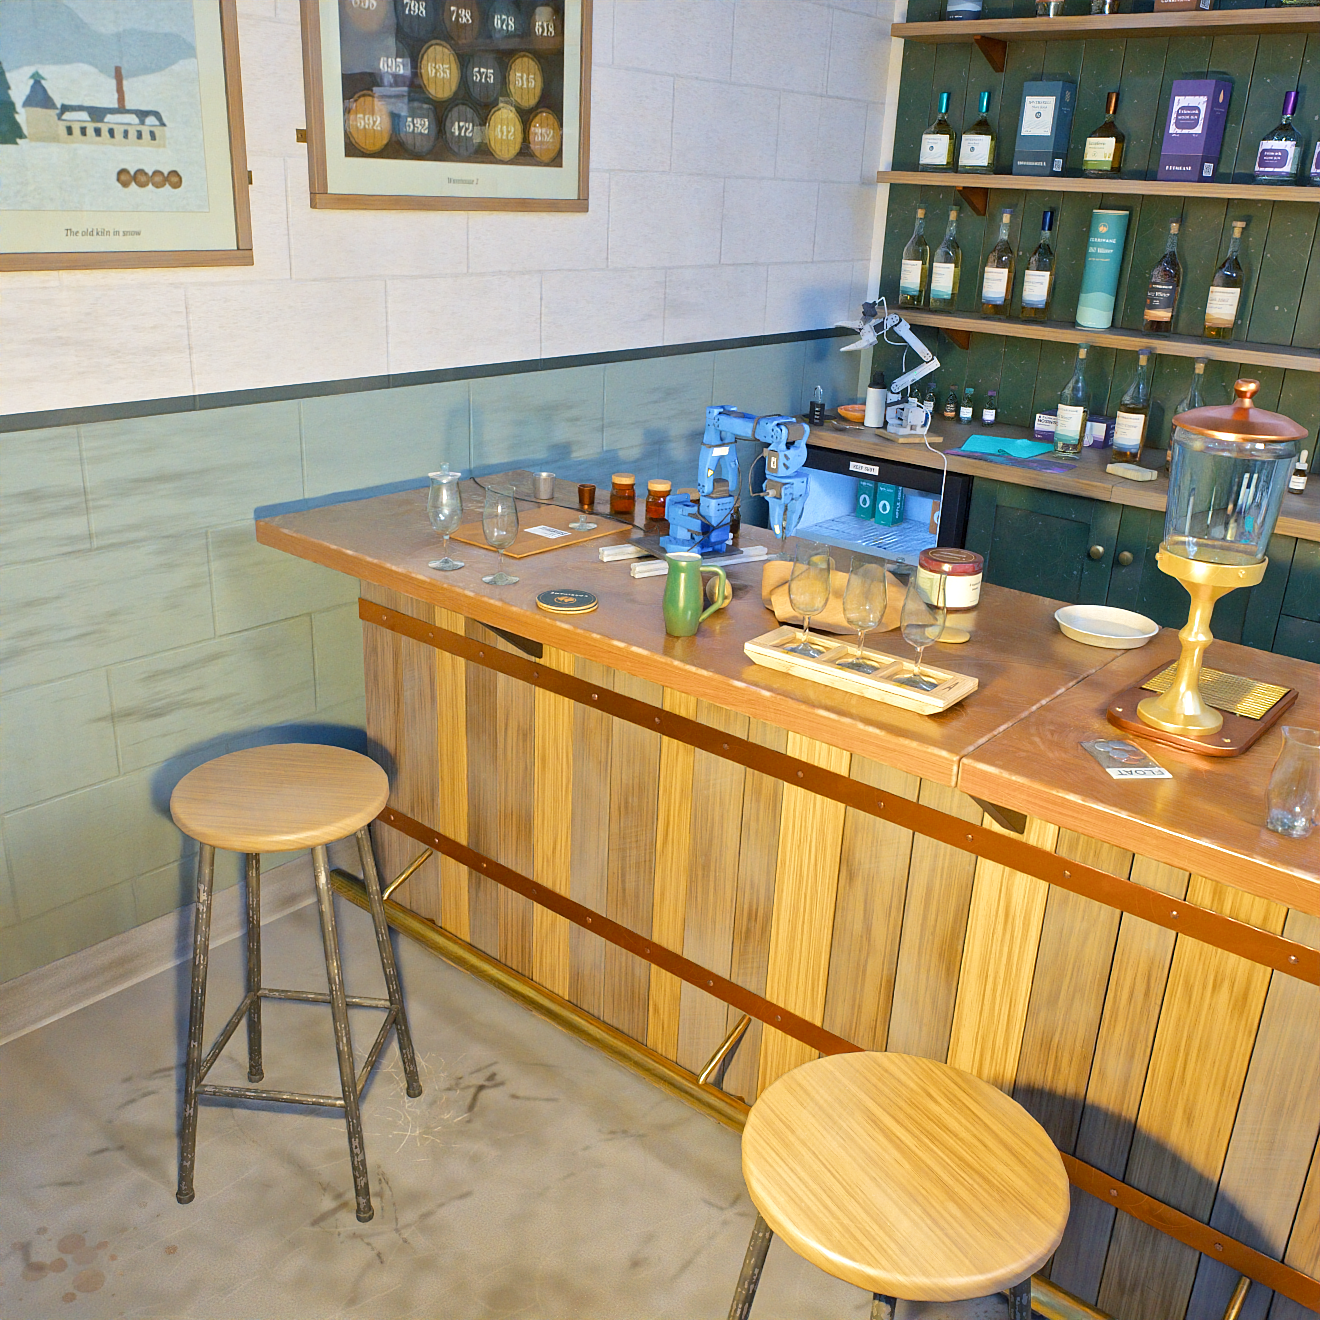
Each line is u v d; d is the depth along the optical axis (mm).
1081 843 1641
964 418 3754
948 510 3365
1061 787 1423
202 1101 2258
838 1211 1180
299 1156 2143
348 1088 1956
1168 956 1604
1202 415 1434
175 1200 2042
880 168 3886
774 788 1954
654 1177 2134
